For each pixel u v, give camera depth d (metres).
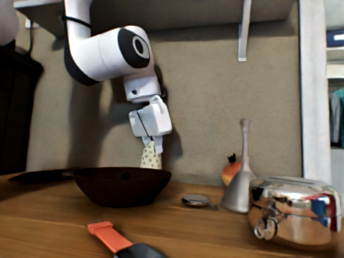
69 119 0.711
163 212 0.324
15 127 0.683
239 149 0.586
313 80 0.555
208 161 0.599
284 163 0.558
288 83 0.580
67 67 0.450
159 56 0.670
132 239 0.227
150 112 0.476
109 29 0.690
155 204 0.365
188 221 0.289
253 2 0.535
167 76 0.656
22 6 0.591
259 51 0.607
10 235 0.224
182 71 0.648
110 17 0.624
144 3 0.556
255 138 0.581
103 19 0.635
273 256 0.204
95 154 0.676
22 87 0.704
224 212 0.338
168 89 0.650
